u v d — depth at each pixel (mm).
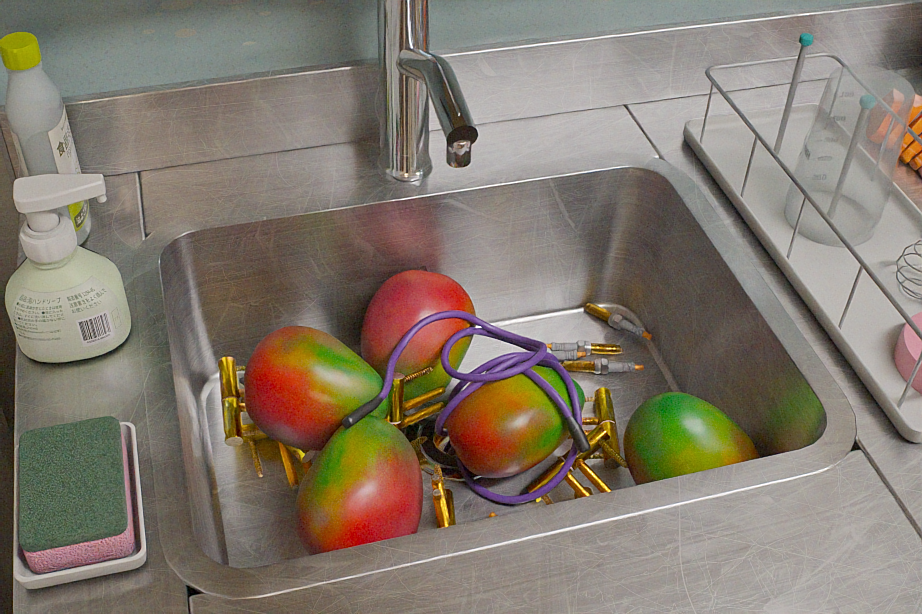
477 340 1069
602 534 711
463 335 963
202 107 955
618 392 1024
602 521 717
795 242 926
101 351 809
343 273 995
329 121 1000
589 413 1004
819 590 683
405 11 867
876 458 762
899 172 1012
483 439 881
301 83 966
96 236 915
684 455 851
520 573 688
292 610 664
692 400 864
